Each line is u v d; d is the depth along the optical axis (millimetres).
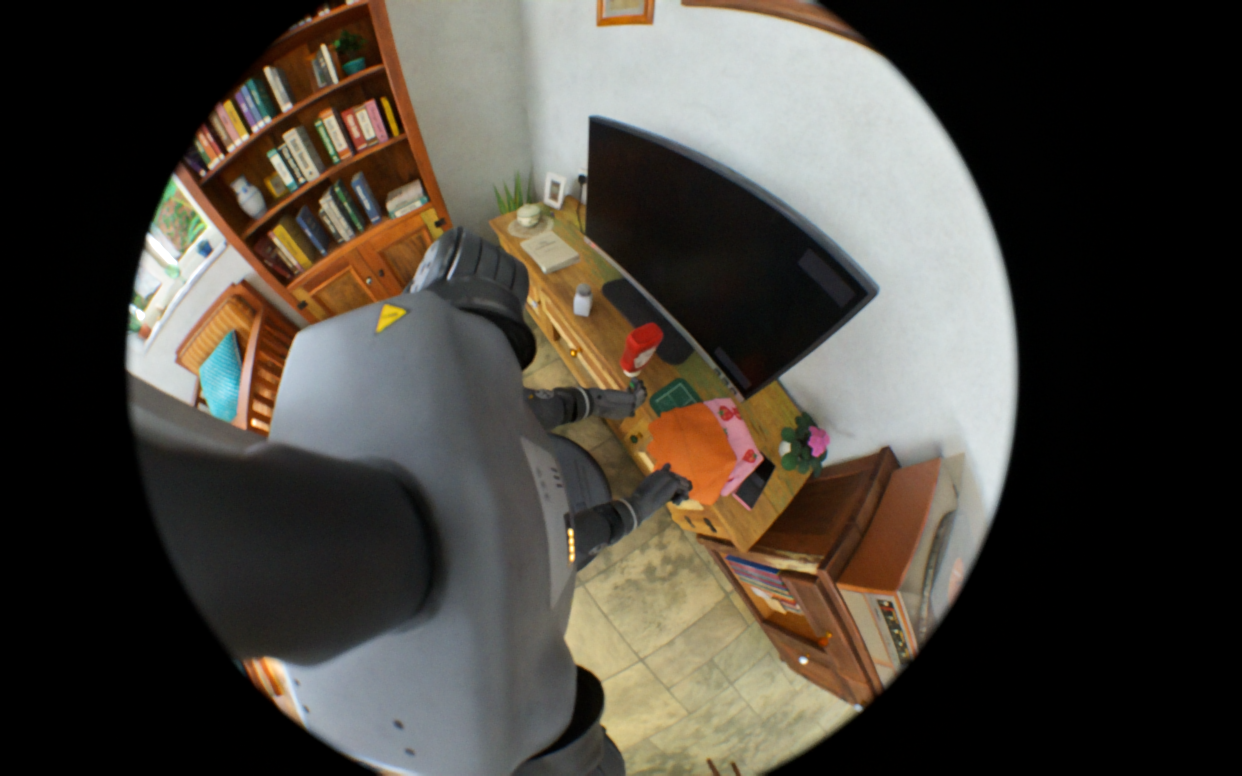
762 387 505
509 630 73
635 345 546
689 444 577
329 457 62
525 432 208
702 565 885
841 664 217
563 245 895
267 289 840
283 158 425
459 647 62
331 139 507
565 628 178
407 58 501
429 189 890
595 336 750
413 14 337
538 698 75
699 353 654
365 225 906
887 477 334
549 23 485
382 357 117
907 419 322
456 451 99
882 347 351
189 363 534
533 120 1010
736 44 234
